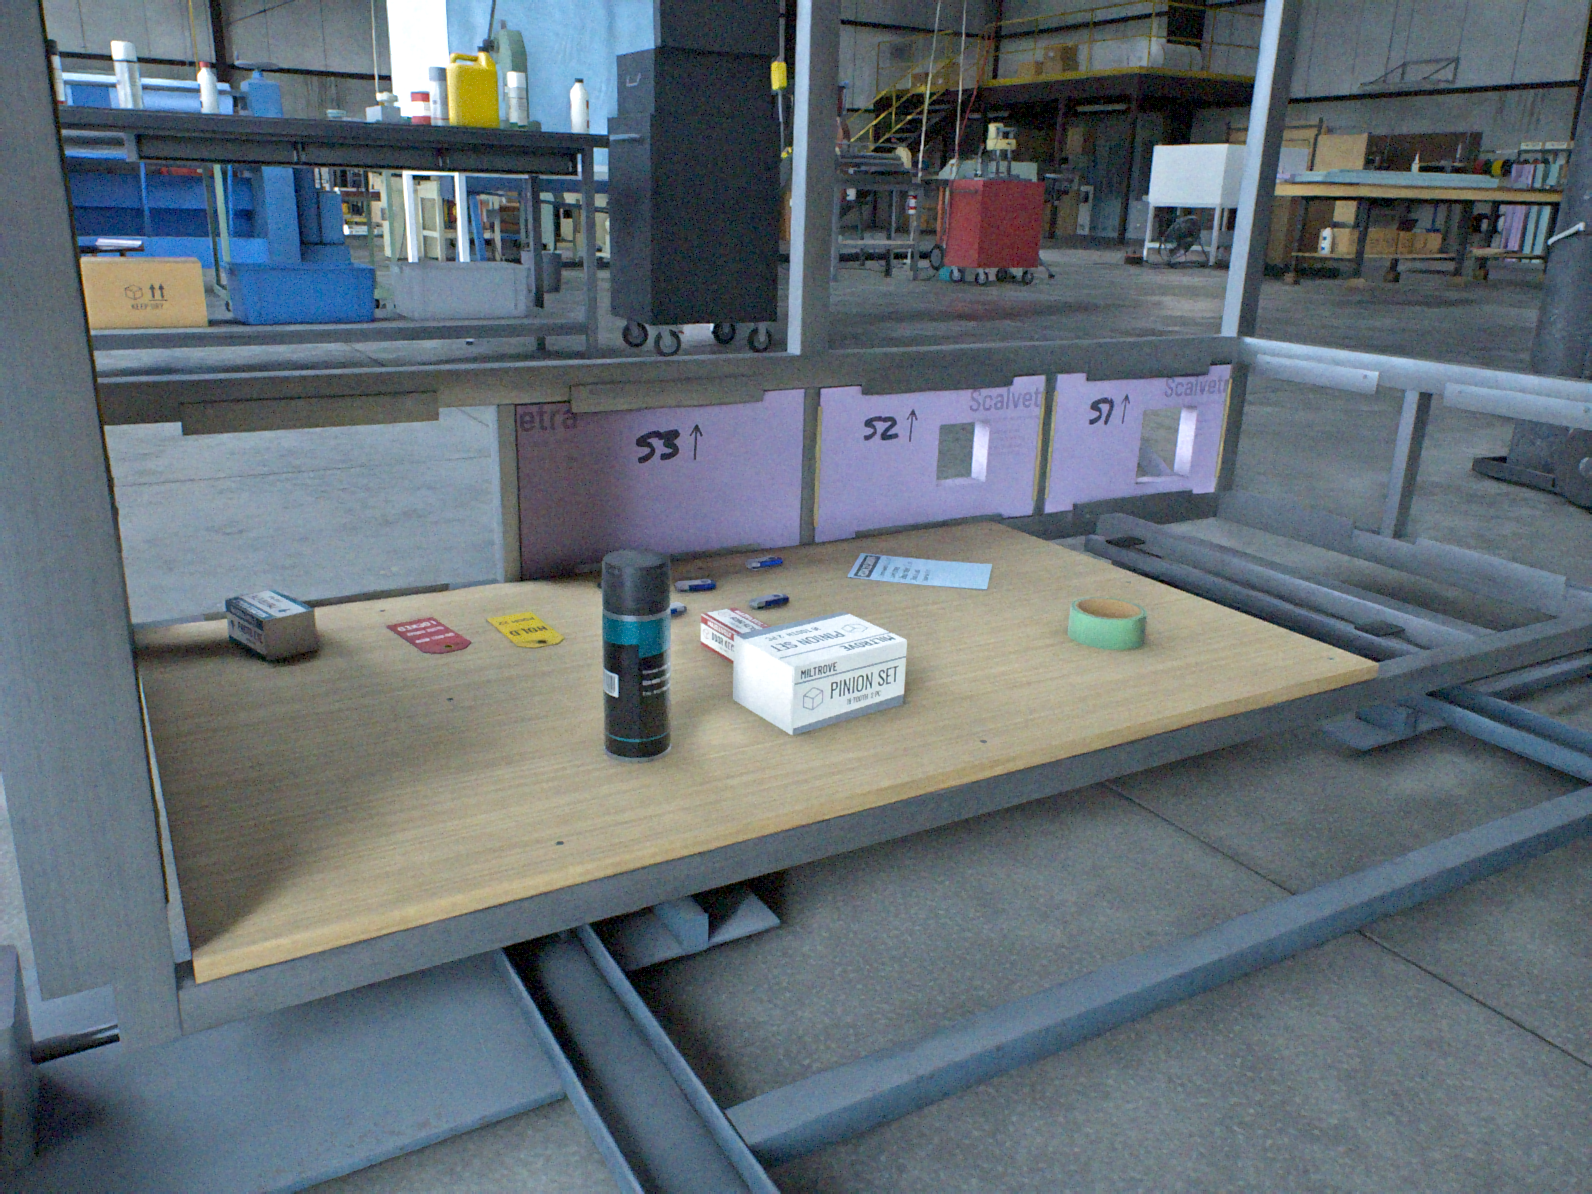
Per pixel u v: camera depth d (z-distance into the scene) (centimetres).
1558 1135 99.1
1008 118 2777.9
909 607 164.3
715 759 118.4
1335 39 2087.2
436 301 471.1
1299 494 315.1
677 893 105.0
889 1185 91.9
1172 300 925.9
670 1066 96.6
